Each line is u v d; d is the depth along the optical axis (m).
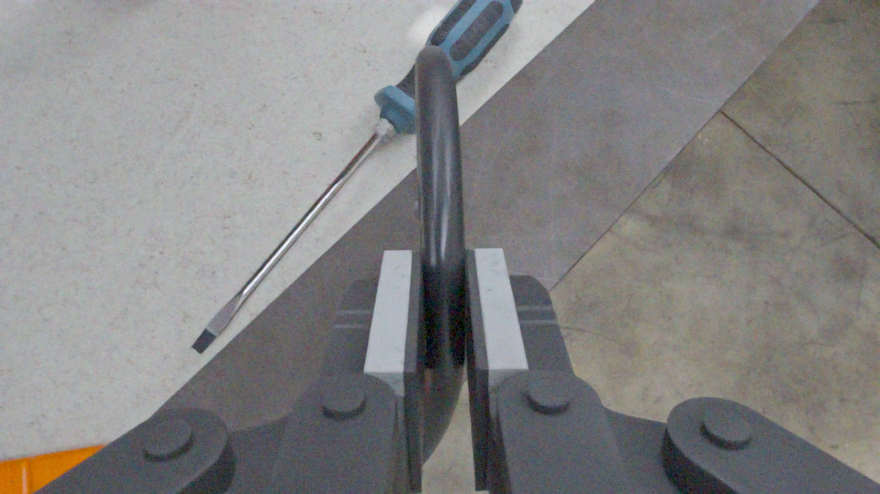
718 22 0.363
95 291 0.307
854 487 0.057
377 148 0.333
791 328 1.193
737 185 1.265
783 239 1.239
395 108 0.311
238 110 0.335
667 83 0.351
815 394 1.162
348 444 0.064
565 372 0.074
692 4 0.365
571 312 1.184
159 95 0.336
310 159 0.330
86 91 0.335
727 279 1.213
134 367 0.299
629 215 1.239
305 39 0.348
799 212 1.255
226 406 0.297
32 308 0.304
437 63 0.113
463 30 0.319
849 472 0.058
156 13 0.349
